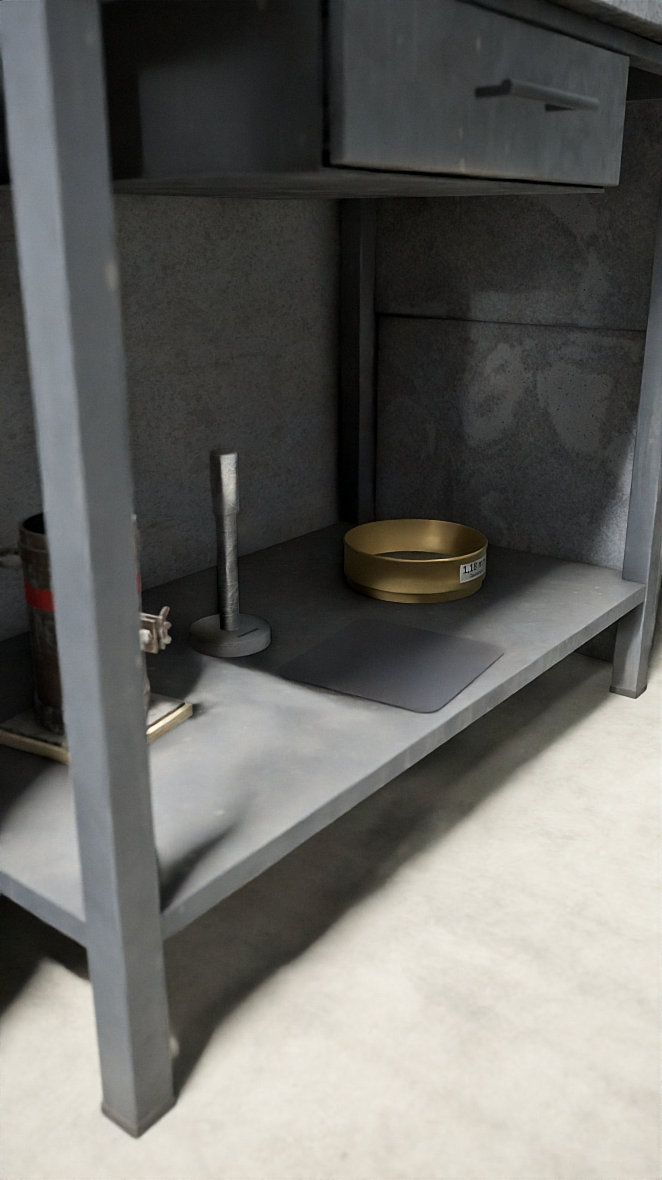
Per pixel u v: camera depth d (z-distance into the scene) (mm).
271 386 1578
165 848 823
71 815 869
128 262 1310
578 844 1144
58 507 622
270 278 1527
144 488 1411
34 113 543
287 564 1524
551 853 1128
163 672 1151
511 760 1325
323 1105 802
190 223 1380
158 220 1335
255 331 1525
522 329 1567
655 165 1374
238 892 1060
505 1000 912
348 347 1648
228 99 777
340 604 1361
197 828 851
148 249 1332
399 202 1629
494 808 1215
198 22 775
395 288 1675
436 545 1535
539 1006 905
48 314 580
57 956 966
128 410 1360
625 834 1163
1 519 1236
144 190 1076
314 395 1667
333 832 1166
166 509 1453
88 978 938
